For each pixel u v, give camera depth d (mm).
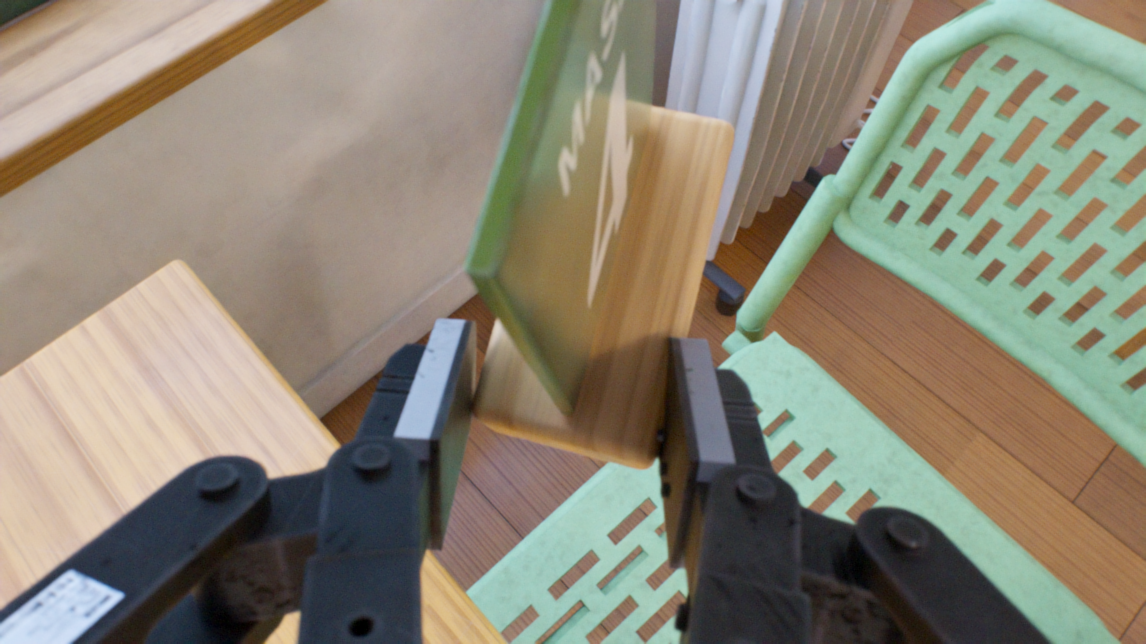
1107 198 496
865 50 1036
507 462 1124
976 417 1141
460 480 1114
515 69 963
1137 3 1529
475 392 146
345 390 1158
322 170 839
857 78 1076
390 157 905
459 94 919
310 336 1025
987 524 629
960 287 606
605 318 146
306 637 75
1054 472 1101
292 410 365
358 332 1102
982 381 1167
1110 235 506
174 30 627
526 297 74
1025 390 1159
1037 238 542
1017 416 1140
